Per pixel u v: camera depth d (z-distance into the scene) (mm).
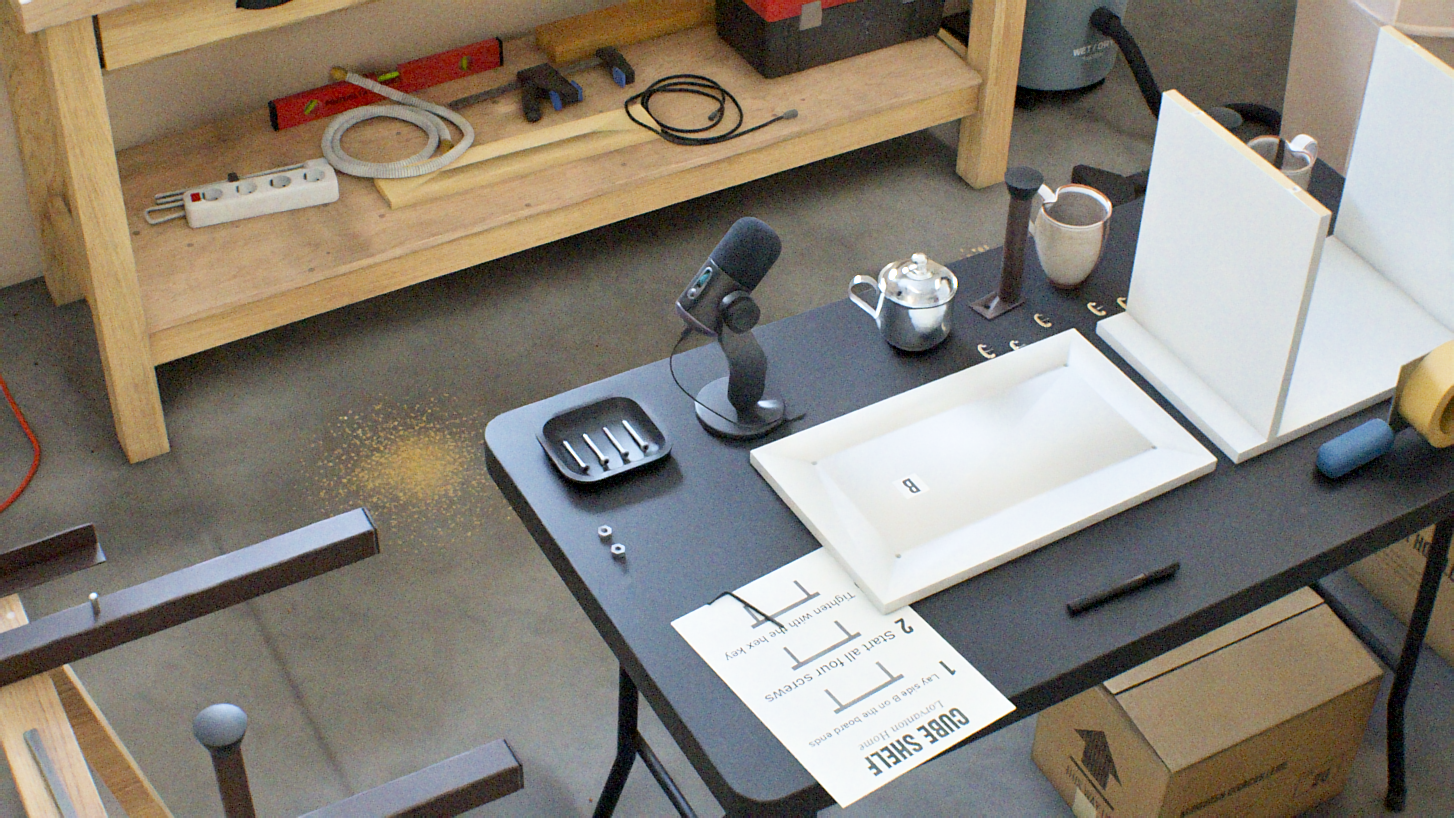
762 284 3702
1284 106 3842
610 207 3538
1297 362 2357
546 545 2163
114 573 3115
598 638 3040
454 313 3621
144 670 2965
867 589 2074
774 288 3694
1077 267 2437
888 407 2281
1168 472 2208
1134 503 2187
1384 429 2235
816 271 3735
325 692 2945
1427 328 2412
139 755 2842
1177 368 2344
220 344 3287
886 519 2144
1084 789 2754
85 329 3568
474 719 2915
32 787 1889
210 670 2970
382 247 3350
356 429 3382
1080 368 2340
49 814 1865
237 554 2082
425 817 1860
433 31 3817
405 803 1845
